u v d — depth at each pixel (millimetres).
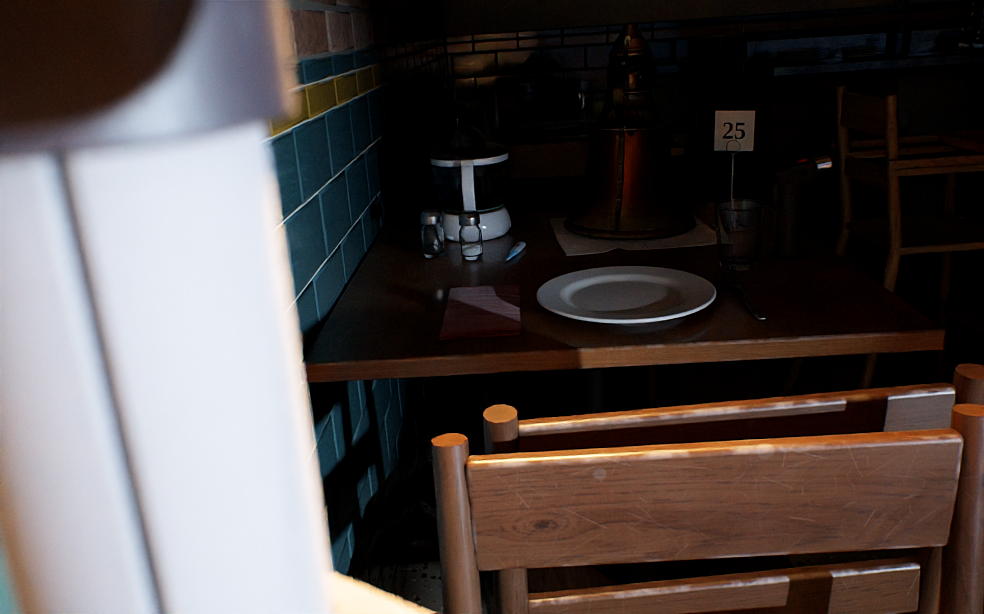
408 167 2253
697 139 3877
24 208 57
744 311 1119
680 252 1416
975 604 594
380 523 1568
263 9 63
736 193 3953
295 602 77
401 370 1045
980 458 571
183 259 62
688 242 1471
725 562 1083
